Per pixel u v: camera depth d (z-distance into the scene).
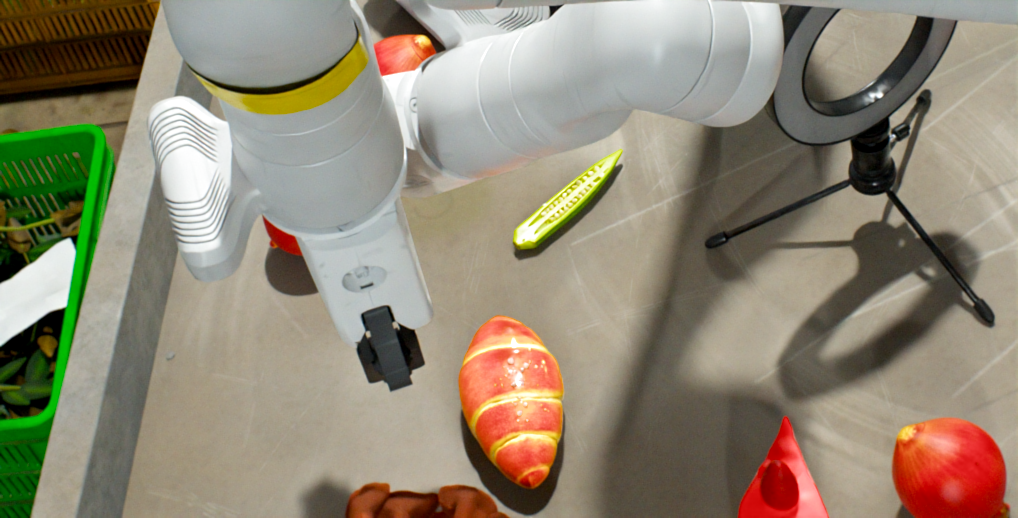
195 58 0.678
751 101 0.901
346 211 0.808
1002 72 1.411
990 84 1.405
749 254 1.335
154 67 1.476
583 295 1.336
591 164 1.420
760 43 0.894
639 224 1.372
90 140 2.126
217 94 0.728
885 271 1.304
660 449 1.236
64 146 2.134
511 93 0.952
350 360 1.331
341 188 0.791
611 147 1.428
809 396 1.244
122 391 1.294
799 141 1.215
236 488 1.270
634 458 1.234
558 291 1.342
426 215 1.413
